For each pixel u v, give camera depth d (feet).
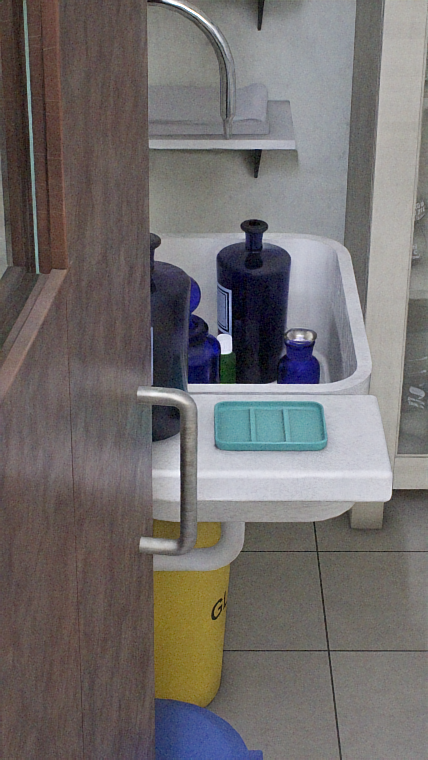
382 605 9.592
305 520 6.511
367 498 5.738
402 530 10.289
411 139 8.985
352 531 10.274
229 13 10.112
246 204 10.727
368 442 5.873
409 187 9.122
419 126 8.963
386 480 5.703
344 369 6.874
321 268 7.494
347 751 8.475
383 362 9.655
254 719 8.690
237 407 6.059
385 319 9.518
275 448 5.800
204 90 10.155
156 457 5.769
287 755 8.444
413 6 8.627
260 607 9.564
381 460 5.764
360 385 6.286
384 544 10.150
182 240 7.477
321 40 10.200
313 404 6.056
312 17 10.129
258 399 6.145
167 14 10.111
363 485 5.712
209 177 10.633
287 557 10.016
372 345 9.599
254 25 10.150
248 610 9.538
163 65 10.268
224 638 9.302
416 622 9.450
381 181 9.103
